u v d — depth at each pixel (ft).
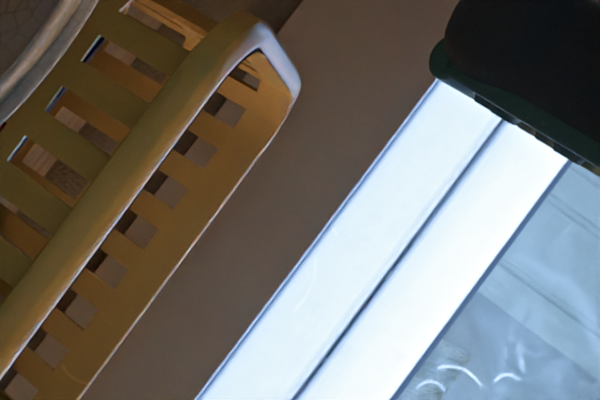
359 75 2.137
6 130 1.405
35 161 2.022
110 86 1.390
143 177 1.356
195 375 2.094
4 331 1.352
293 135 2.131
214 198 1.807
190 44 1.775
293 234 2.112
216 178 1.807
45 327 1.810
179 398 2.091
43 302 1.354
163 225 1.808
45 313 1.358
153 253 1.808
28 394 2.106
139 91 1.810
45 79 1.404
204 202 1.807
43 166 2.070
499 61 0.380
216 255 2.115
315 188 2.119
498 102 0.381
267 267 2.108
